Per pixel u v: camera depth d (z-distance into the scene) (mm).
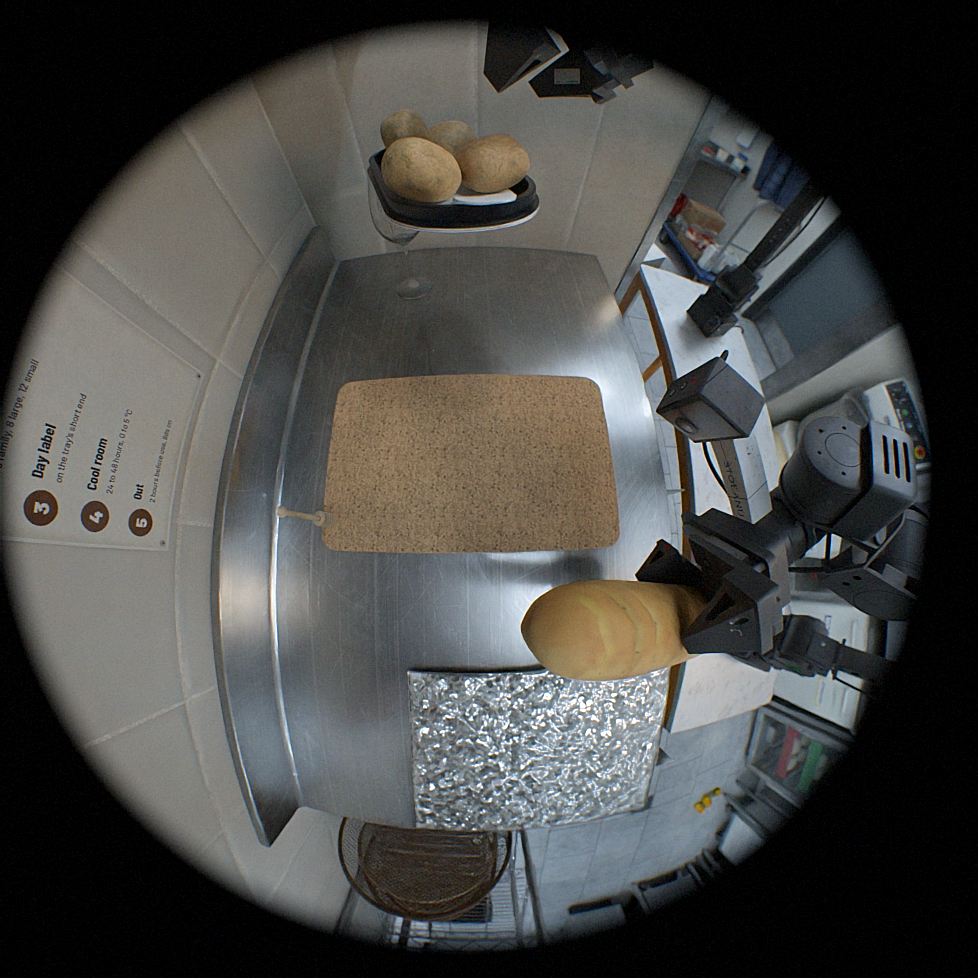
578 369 394
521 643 316
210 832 111
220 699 212
